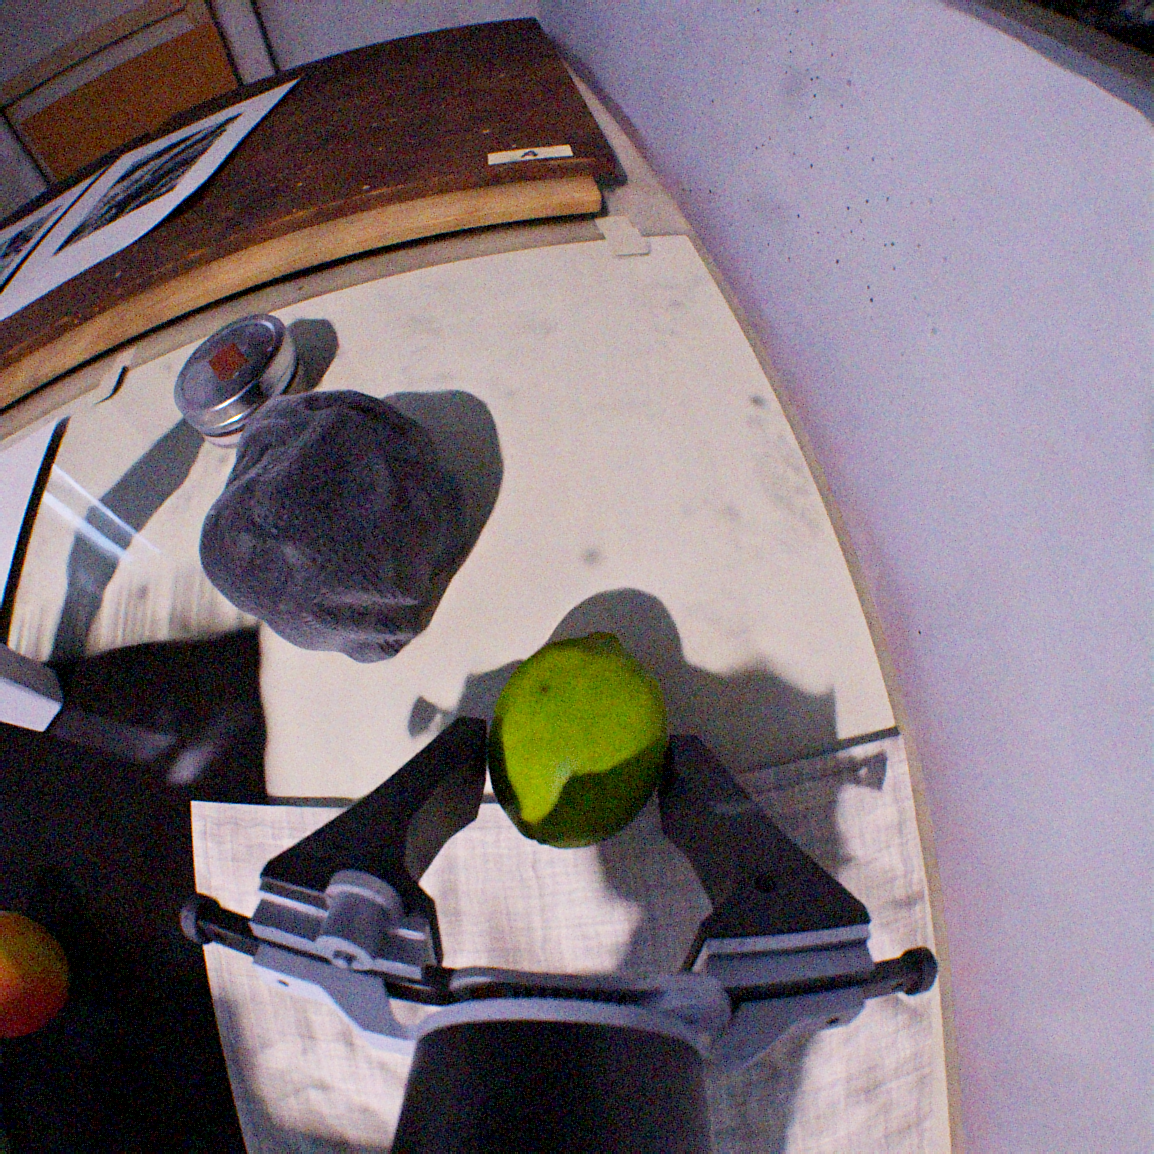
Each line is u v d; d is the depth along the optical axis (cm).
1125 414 9.8
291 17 65.2
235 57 67.3
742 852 12.4
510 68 44.1
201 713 20.8
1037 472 14.2
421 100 40.4
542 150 32.2
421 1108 5.6
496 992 7.9
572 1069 5.9
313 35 71.0
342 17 69.2
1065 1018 11.0
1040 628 15.1
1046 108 8.1
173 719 20.7
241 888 17.7
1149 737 9.8
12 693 17.2
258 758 20.1
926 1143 11.7
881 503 25.4
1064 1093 9.8
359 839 11.8
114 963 15.6
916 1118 12.3
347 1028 15.4
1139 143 6.1
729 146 29.5
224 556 14.1
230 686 21.3
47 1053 12.8
